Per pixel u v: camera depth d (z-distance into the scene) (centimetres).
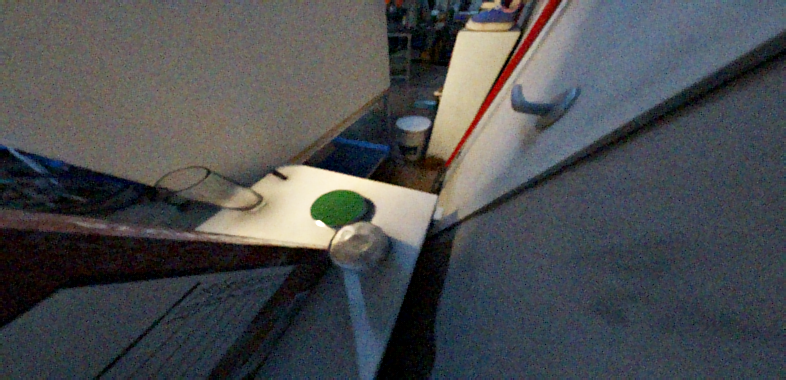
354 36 57.9
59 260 5.5
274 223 33.9
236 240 11.7
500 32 64.0
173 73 26.9
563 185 15.0
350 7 51.7
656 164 9.2
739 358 5.2
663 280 7.3
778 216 5.6
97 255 6.2
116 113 23.9
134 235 6.8
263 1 33.1
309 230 32.8
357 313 24.0
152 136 27.5
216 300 11.3
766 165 6.1
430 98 266.3
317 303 24.9
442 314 29.6
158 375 9.8
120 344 7.7
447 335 24.6
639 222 8.9
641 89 10.6
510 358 13.0
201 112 31.6
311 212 31.8
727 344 5.5
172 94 27.7
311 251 20.7
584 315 9.6
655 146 9.6
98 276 6.4
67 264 5.7
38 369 6.0
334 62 54.7
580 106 17.1
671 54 9.7
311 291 25.8
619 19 16.8
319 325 23.2
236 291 12.6
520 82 42.2
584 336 9.2
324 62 51.3
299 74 45.7
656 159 9.3
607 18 18.7
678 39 9.7
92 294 6.4
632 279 8.3
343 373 20.2
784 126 6.1
